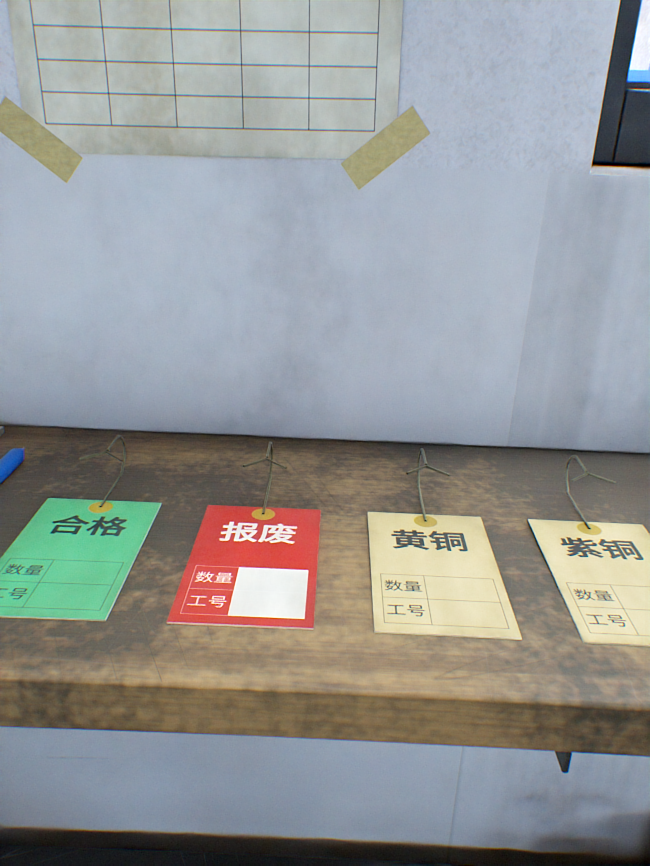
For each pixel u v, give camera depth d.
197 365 0.480
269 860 0.610
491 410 0.487
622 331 0.466
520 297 0.459
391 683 0.280
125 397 0.489
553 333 0.467
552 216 0.441
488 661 0.293
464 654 0.297
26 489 0.412
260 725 0.282
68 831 0.637
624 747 0.281
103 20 0.407
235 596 0.325
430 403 0.486
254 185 0.438
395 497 0.420
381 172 0.434
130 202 0.443
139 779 0.614
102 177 0.438
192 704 0.278
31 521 0.377
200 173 0.436
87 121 0.426
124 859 0.607
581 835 0.626
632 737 0.280
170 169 0.436
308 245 0.450
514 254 0.450
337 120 0.423
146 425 0.496
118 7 0.404
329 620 0.313
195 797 0.620
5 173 0.439
